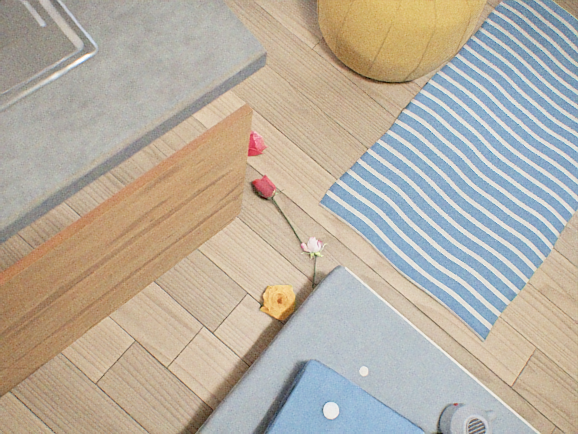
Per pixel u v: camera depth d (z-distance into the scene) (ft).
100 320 4.541
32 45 2.148
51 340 3.751
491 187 5.402
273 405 4.044
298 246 4.997
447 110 5.554
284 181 5.144
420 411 4.178
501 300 5.092
